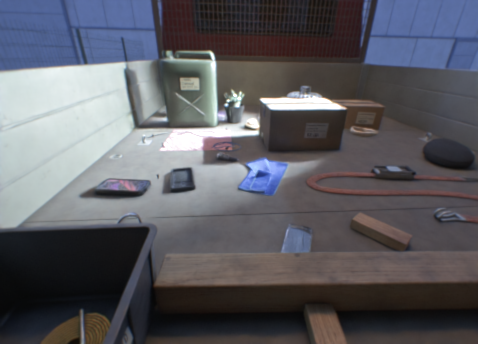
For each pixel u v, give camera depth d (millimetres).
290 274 449
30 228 419
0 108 638
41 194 773
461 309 477
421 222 729
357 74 2368
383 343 418
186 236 654
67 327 394
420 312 470
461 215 757
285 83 2349
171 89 1486
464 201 842
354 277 446
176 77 1457
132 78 1561
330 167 1081
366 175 994
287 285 431
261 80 2318
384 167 1016
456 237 670
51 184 818
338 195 863
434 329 441
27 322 434
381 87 2109
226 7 2071
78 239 429
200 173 1002
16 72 690
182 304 445
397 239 616
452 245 641
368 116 1624
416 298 458
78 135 975
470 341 423
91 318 408
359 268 465
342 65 2318
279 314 461
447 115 1489
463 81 1385
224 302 446
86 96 1037
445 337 429
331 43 2268
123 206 777
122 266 461
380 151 1278
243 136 1471
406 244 600
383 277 447
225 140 1393
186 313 460
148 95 1882
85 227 424
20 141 698
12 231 412
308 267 465
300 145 1254
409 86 1794
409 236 627
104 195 834
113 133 1280
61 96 878
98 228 424
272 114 1163
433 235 676
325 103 1307
